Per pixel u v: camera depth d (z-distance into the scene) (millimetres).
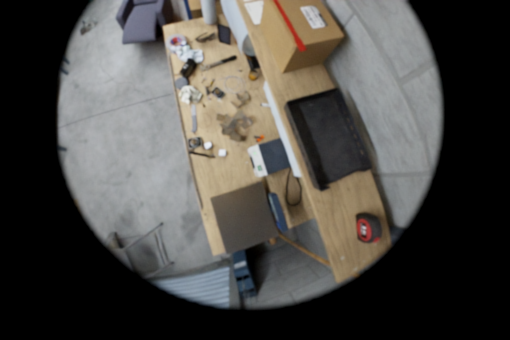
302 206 908
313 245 1221
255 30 559
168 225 1551
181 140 1808
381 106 427
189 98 1034
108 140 1727
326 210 413
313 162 443
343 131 476
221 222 807
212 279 1222
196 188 889
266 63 524
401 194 411
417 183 355
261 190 870
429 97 295
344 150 460
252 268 1336
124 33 1698
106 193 1567
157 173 1686
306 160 420
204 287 1119
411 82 330
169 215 1580
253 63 1082
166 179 1678
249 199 852
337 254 381
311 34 411
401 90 362
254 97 1074
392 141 416
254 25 565
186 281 1244
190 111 1010
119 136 1753
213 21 1161
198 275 1324
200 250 1511
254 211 836
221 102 1044
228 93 1066
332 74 588
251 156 837
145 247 1460
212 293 1036
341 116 488
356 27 433
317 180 430
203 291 1061
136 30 1716
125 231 1481
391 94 389
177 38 1112
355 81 495
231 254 1525
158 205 1597
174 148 1777
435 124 290
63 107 1768
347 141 469
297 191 930
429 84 288
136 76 1976
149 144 1763
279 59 501
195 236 1546
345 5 443
